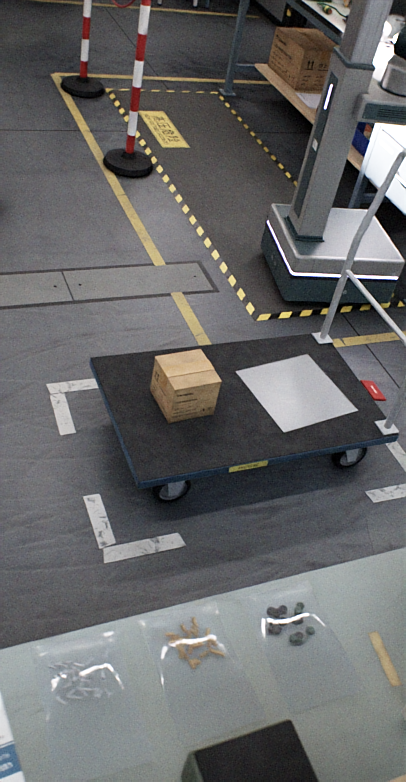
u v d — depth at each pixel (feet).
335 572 4.037
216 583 6.936
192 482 7.784
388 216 13.085
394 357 10.051
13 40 15.930
